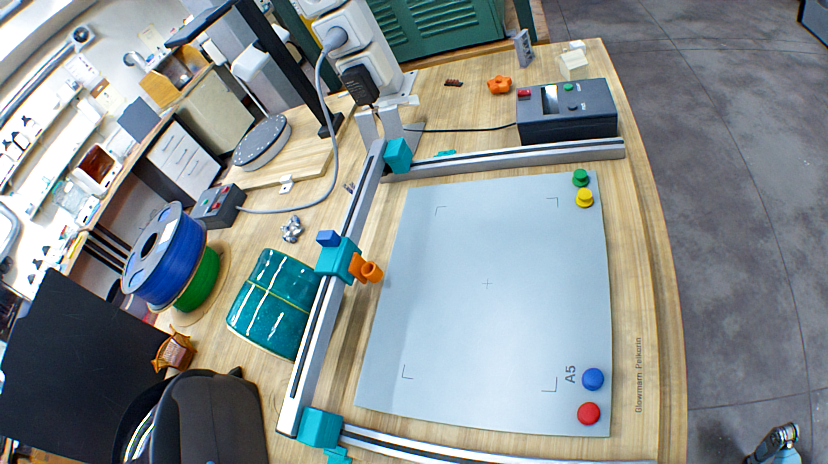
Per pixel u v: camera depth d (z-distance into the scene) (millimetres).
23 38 1011
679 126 1211
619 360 257
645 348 252
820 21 954
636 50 1593
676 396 225
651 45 1573
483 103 553
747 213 891
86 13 1657
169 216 521
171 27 2503
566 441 237
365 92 588
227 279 556
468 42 771
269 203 635
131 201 2295
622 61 1581
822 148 812
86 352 347
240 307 335
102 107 1982
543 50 586
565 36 1914
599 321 279
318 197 578
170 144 2189
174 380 300
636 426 220
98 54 1861
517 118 428
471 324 328
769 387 593
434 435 283
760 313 715
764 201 874
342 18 499
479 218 398
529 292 323
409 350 337
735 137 1057
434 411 291
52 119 1487
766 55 1184
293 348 340
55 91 1561
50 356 289
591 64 512
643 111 1336
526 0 620
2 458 702
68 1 1245
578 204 351
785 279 714
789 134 928
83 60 1740
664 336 259
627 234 319
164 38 2454
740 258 833
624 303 283
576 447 231
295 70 555
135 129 2000
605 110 378
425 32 769
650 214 331
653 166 1167
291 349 338
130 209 2285
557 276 321
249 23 469
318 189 592
